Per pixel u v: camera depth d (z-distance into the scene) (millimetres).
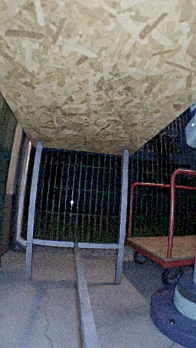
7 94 474
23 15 223
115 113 568
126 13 218
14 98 497
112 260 1219
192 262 705
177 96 429
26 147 1309
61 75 395
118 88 433
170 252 701
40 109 567
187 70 326
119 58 327
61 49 310
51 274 872
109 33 265
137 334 409
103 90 448
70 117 619
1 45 287
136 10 209
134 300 634
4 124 802
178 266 752
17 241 1180
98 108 545
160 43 270
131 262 1179
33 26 249
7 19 226
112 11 217
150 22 228
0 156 804
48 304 567
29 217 815
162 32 244
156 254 773
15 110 574
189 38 242
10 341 327
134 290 732
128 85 416
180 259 700
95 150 991
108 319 498
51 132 768
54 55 327
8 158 889
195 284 495
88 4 207
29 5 204
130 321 483
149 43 276
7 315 446
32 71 378
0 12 208
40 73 387
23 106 547
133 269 1031
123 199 887
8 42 282
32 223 812
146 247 915
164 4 187
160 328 415
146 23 232
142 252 919
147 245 967
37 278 794
